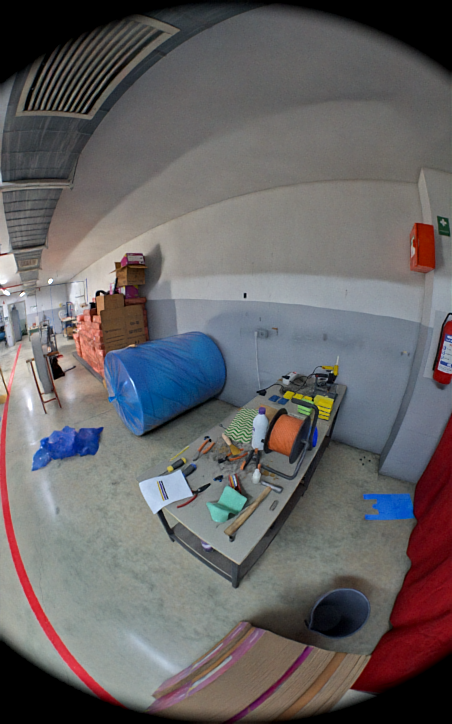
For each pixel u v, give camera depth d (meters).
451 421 0.950
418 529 0.735
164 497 0.733
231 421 1.305
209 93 0.449
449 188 0.577
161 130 0.733
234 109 0.596
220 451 1.041
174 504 0.712
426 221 0.919
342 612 0.468
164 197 1.854
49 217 0.986
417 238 0.903
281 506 0.712
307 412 1.342
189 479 0.851
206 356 2.474
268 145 0.971
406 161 0.677
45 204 0.777
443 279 0.899
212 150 1.051
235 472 0.903
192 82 0.349
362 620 0.310
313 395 1.593
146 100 0.422
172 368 2.084
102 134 0.598
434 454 1.065
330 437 1.944
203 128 0.774
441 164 0.481
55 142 0.304
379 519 1.070
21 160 0.272
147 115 0.554
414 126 0.313
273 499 0.749
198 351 2.427
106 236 2.914
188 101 0.499
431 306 1.018
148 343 2.213
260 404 1.506
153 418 1.916
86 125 0.301
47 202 0.765
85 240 2.819
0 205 0.703
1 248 1.557
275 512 0.686
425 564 0.442
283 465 0.938
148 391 1.839
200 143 0.947
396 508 1.110
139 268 3.107
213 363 2.525
